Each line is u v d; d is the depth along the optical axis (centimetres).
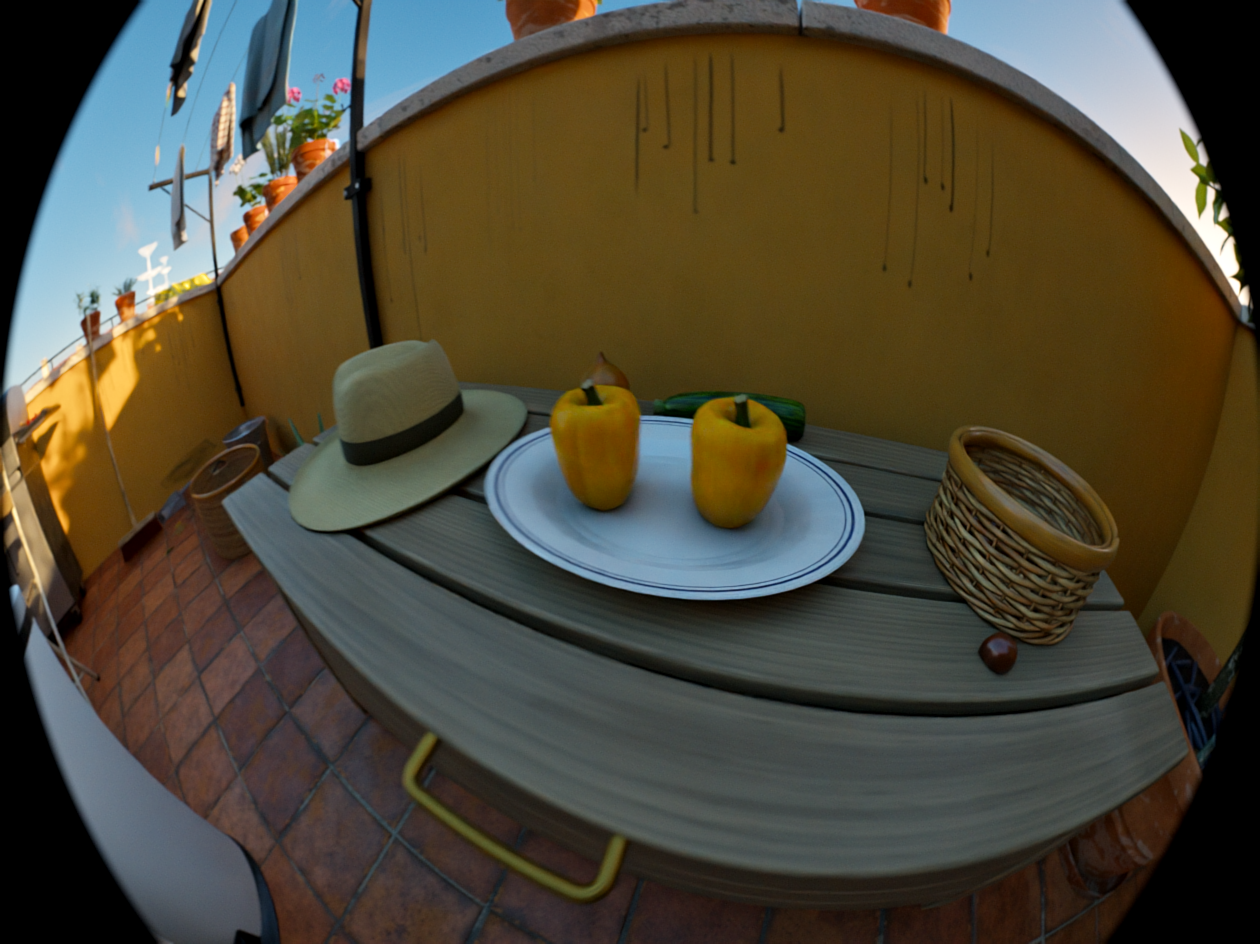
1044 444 38.6
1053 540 13.7
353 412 33.9
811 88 34.5
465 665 19.9
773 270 48.0
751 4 29.5
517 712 17.7
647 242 52.4
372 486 35.3
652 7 33.4
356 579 24.7
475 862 37.5
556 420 29.1
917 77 27.2
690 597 21.2
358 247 67.4
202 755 29.5
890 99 30.7
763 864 10.9
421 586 25.0
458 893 32.6
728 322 53.5
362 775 44.5
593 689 19.2
